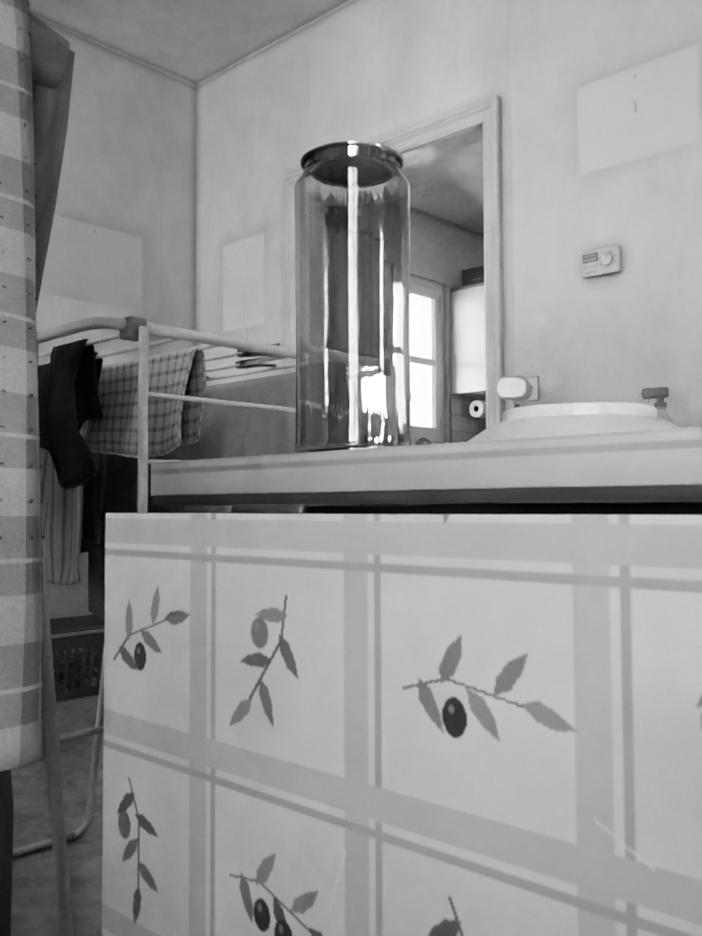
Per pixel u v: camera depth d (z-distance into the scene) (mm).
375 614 330
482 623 297
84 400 1113
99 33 3813
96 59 3875
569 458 308
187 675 409
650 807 255
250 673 378
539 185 2938
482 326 5596
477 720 297
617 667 263
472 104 3100
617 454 296
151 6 3609
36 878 1698
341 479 383
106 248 3877
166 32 3807
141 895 428
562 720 275
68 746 2638
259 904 369
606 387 2748
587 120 2824
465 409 5839
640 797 257
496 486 328
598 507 344
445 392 5737
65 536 1433
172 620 418
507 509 373
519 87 3006
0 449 477
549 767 278
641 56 2705
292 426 1308
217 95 4165
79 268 3775
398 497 361
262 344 1112
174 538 419
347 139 3563
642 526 260
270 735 368
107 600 458
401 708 320
